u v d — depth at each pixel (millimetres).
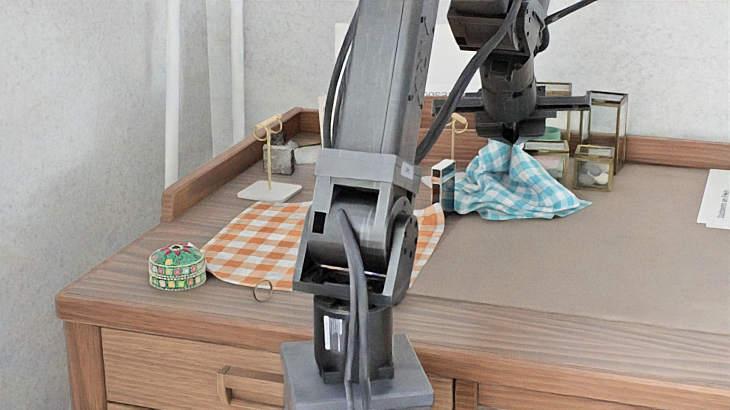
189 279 1135
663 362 986
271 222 1313
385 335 875
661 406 959
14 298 1365
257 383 1068
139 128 1606
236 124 1743
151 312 1093
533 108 1269
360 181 864
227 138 1820
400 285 866
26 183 1365
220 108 1808
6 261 1343
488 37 1122
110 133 1534
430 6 893
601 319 1067
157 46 1631
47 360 1445
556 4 1595
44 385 1444
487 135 1293
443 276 1161
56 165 1421
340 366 873
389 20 878
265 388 1067
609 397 971
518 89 1210
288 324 1061
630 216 1327
